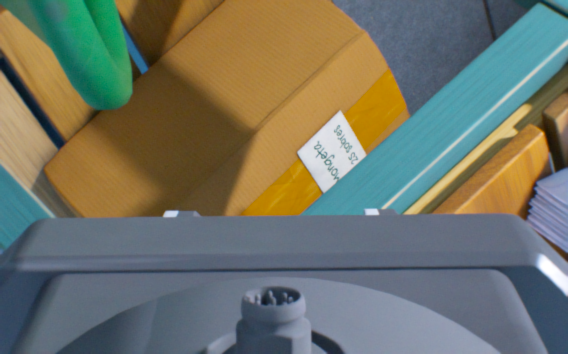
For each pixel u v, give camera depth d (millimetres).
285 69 932
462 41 2078
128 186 921
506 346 187
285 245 224
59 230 234
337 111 949
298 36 946
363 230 232
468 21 2060
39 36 663
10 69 1355
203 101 941
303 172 959
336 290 158
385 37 1950
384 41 1953
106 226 236
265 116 915
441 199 687
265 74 936
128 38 1438
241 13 979
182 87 956
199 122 931
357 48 931
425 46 2023
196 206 907
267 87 929
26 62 905
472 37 2089
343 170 988
